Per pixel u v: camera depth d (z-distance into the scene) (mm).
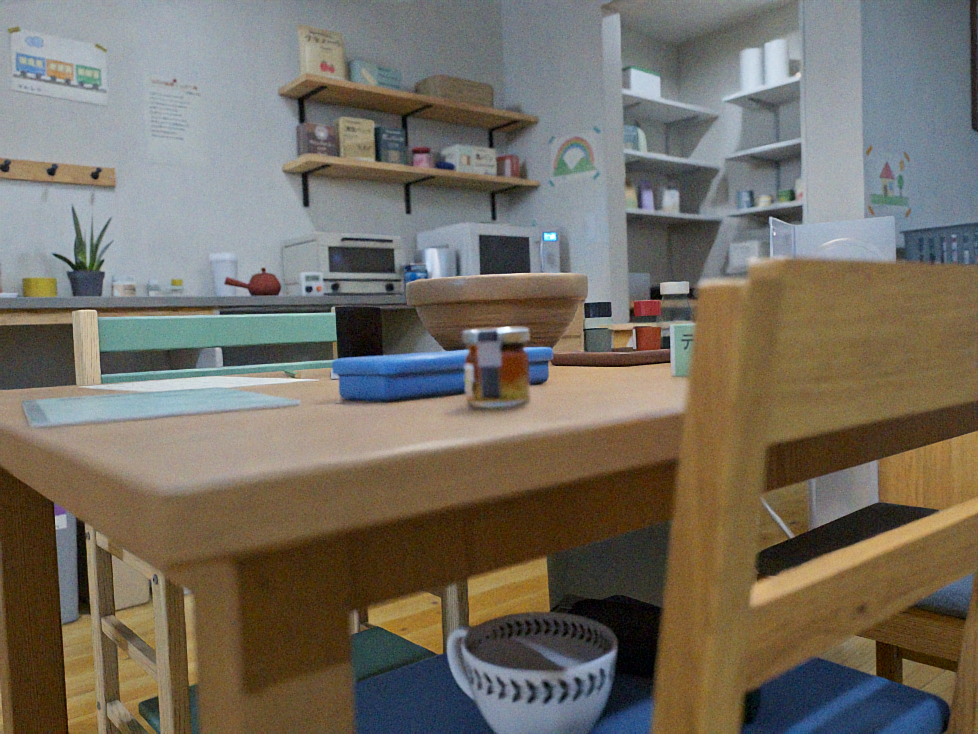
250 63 2893
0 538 909
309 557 384
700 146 4386
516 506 494
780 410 371
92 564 1100
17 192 2431
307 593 384
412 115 3311
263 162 2928
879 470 2503
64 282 2515
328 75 2929
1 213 2405
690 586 364
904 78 2599
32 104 2454
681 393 588
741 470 350
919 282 437
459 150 3282
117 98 2609
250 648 366
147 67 2667
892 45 2542
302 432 442
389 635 1260
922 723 638
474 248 3045
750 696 635
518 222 3641
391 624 2063
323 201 3084
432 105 3173
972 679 630
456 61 3484
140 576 2285
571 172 3365
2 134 2404
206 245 2798
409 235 3337
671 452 488
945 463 2352
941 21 2778
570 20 3321
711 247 4369
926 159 2711
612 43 3226
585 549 1070
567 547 522
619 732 632
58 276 2504
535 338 1170
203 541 306
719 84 4271
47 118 2480
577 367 1002
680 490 365
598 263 3280
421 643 1929
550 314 1156
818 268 372
